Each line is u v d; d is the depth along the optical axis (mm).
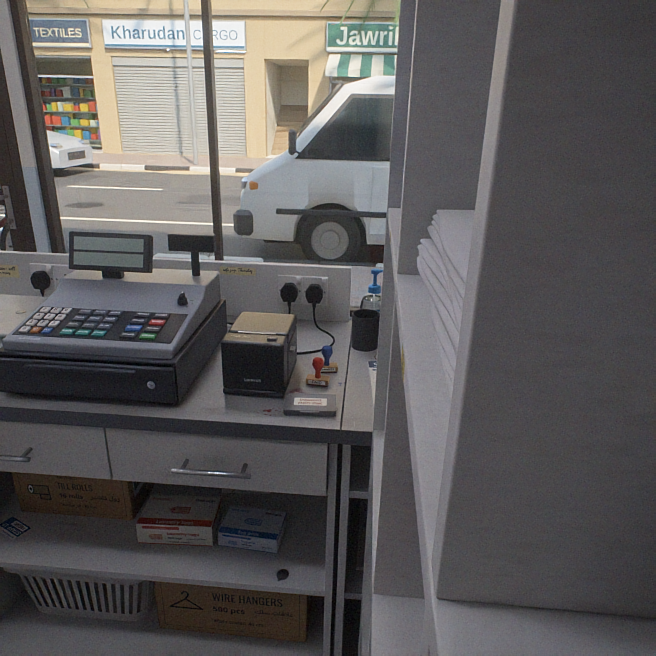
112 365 1141
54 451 1201
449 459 168
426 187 501
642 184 128
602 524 164
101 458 1197
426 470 246
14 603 1658
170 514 1467
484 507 166
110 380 1151
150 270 1371
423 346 373
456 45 456
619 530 164
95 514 1534
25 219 2949
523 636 169
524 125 125
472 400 153
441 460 253
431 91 471
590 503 162
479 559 173
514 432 155
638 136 124
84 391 1167
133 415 1144
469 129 479
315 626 1608
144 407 1174
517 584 176
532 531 167
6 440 1202
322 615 1643
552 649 165
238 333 1218
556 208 132
